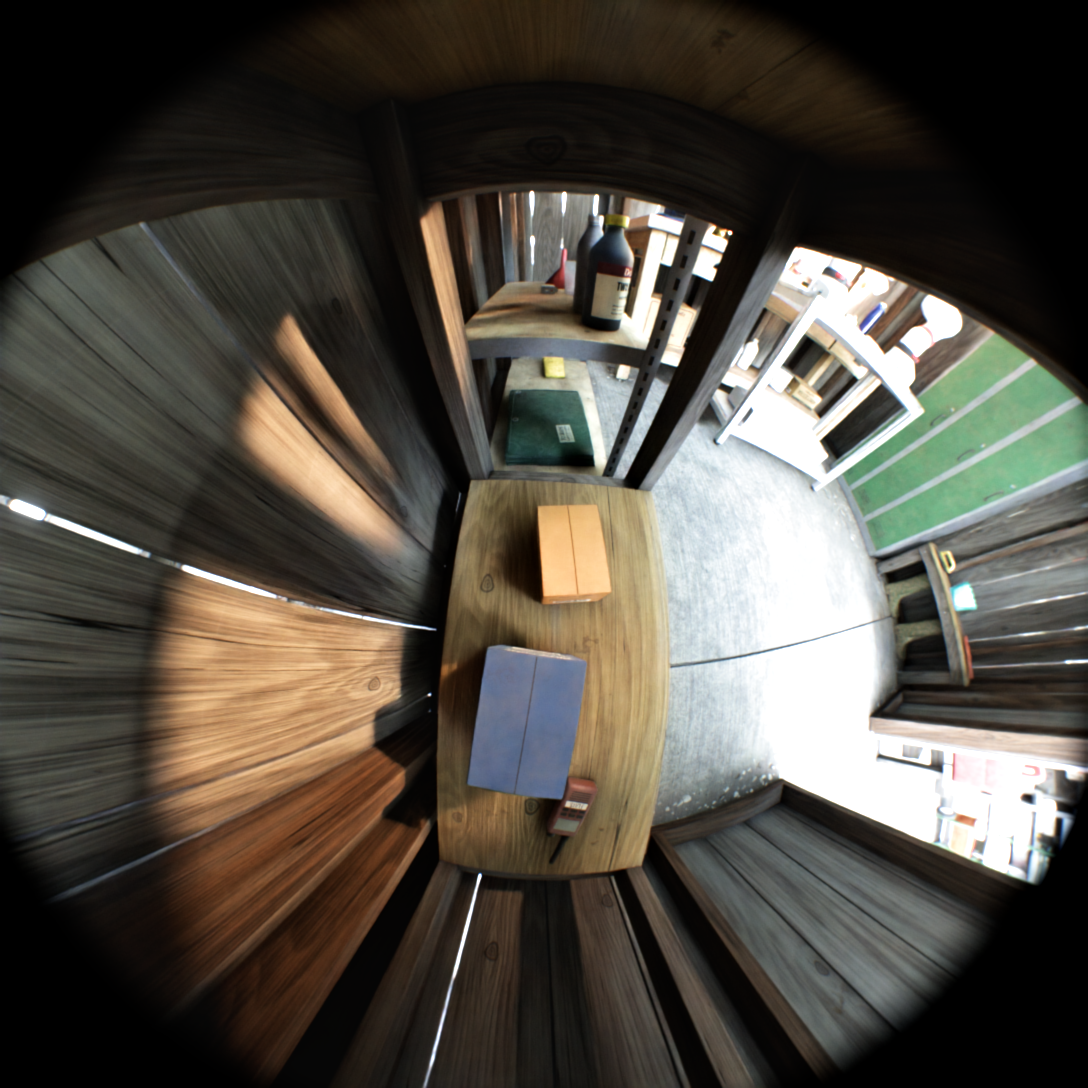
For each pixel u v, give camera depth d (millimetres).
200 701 59
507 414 822
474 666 389
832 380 718
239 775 66
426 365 335
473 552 463
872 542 635
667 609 414
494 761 228
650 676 372
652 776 299
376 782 195
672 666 603
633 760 316
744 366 890
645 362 321
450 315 204
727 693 541
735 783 412
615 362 338
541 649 398
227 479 96
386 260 141
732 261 88
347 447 251
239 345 64
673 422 327
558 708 252
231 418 84
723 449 908
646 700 356
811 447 670
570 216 497
